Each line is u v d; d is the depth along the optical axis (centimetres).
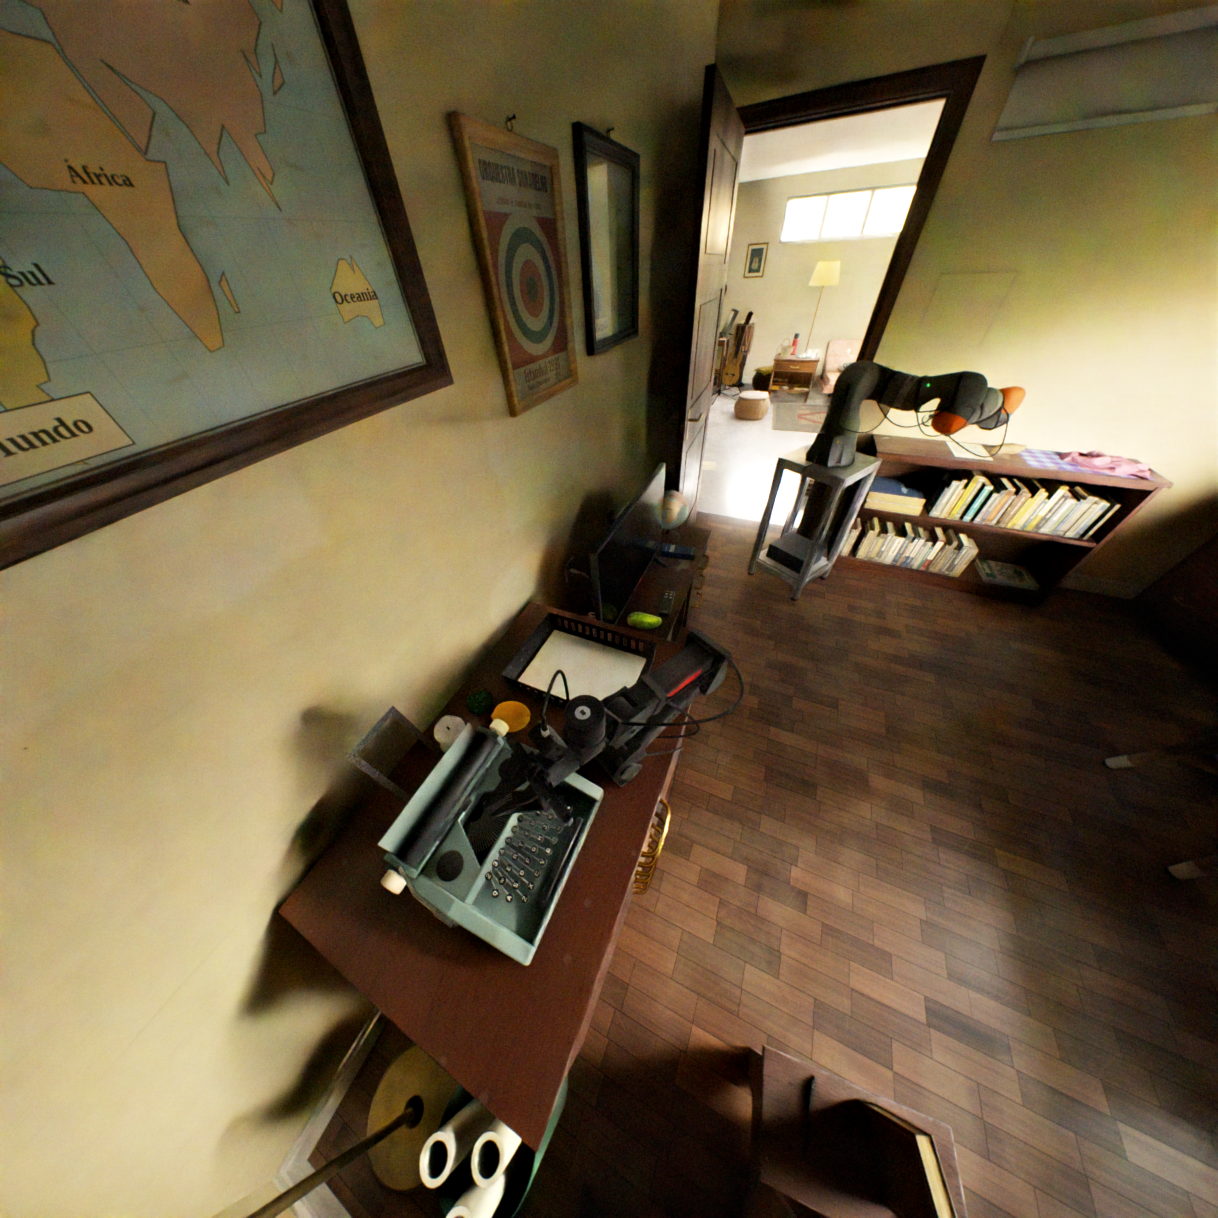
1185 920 105.9
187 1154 60.3
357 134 45.9
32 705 35.2
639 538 147.1
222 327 40.4
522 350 88.3
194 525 43.7
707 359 194.8
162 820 47.5
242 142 37.4
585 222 94.4
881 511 210.6
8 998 37.7
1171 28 101.5
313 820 69.5
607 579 124.8
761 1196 71.3
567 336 102.9
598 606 125.4
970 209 143.7
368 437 61.0
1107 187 126.4
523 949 55.7
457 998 55.1
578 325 108.4
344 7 40.1
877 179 417.9
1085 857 120.4
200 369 39.7
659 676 65.9
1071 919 109.3
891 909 116.4
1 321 28.0
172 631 44.2
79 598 36.5
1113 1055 89.0
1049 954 104.3
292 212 42.9
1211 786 131.5
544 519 120.8
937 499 197.0
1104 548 196.1
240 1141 69.9
